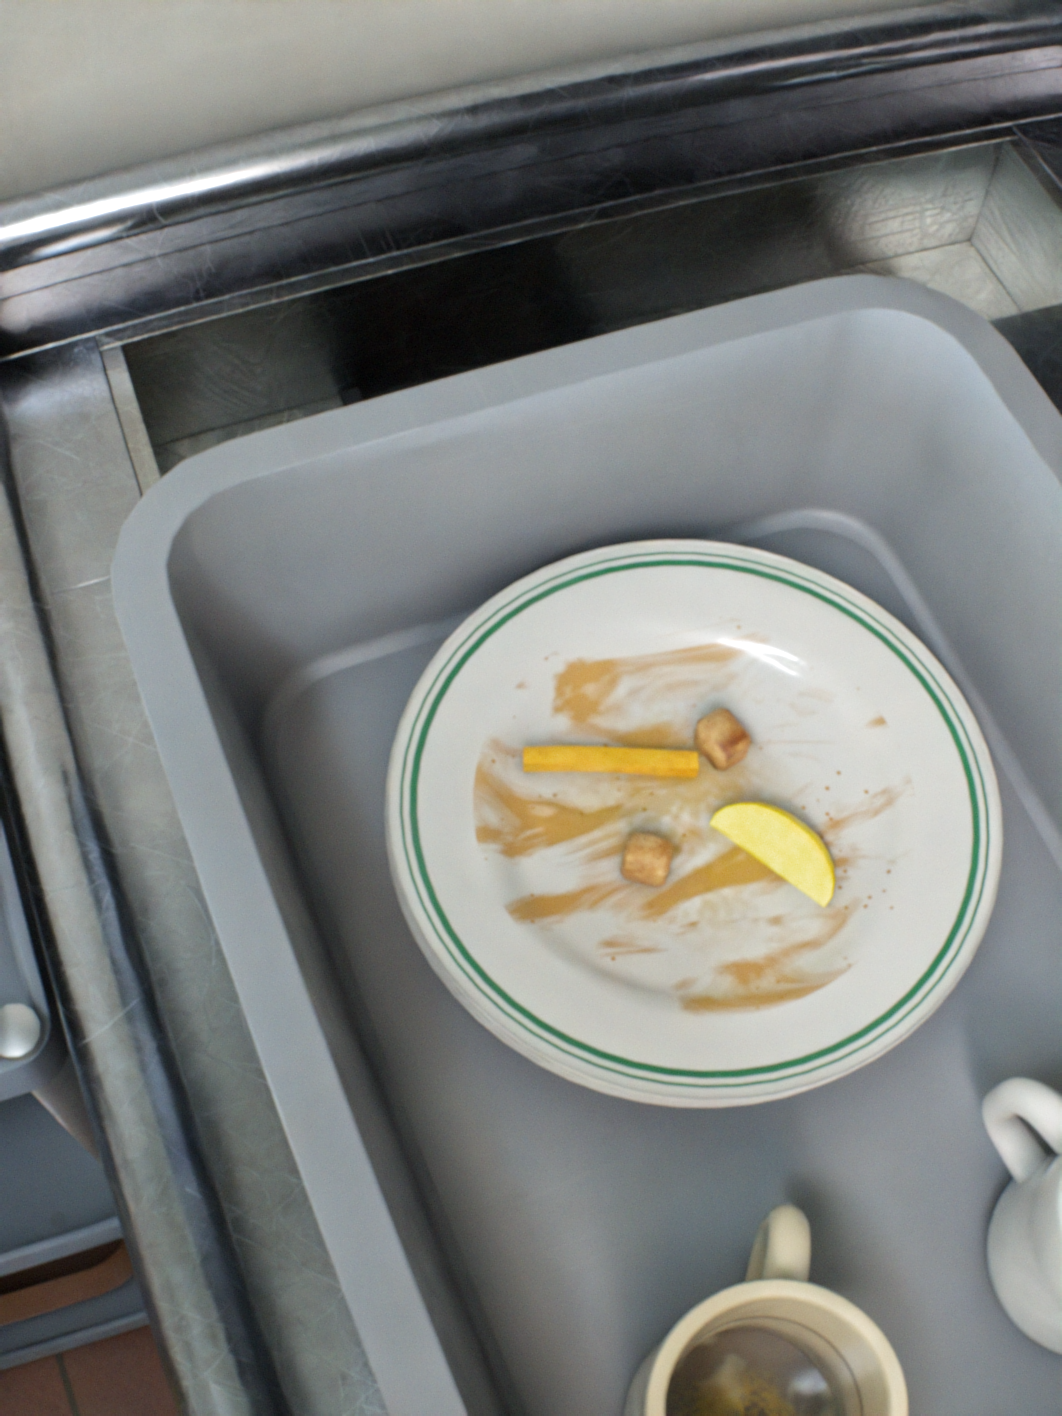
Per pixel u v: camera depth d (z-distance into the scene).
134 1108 0.554
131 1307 1.246
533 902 0.644
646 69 0.843
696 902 0.650
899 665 0.695
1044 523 0.658
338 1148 0.497
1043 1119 0.556
